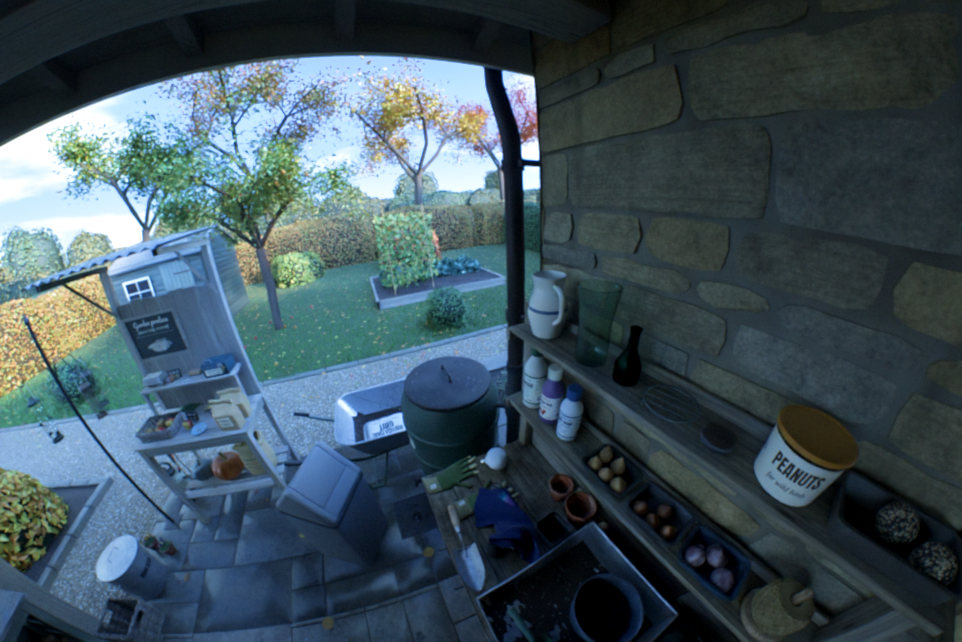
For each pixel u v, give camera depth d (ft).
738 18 0.645
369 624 2.777
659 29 1.045
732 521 1.121
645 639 1.048
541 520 2.293
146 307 3.546
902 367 0.381
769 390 1.009
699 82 0.999
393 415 6.397
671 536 1.254
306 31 1.516
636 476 1.828
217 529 3.902
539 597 1.702
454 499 2.873
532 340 2.454
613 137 1.702
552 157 2.352
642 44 1.202
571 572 1.880
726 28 0.725
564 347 2.280
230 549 3.562
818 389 0.753
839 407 0.646
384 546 4.234
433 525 4.708
